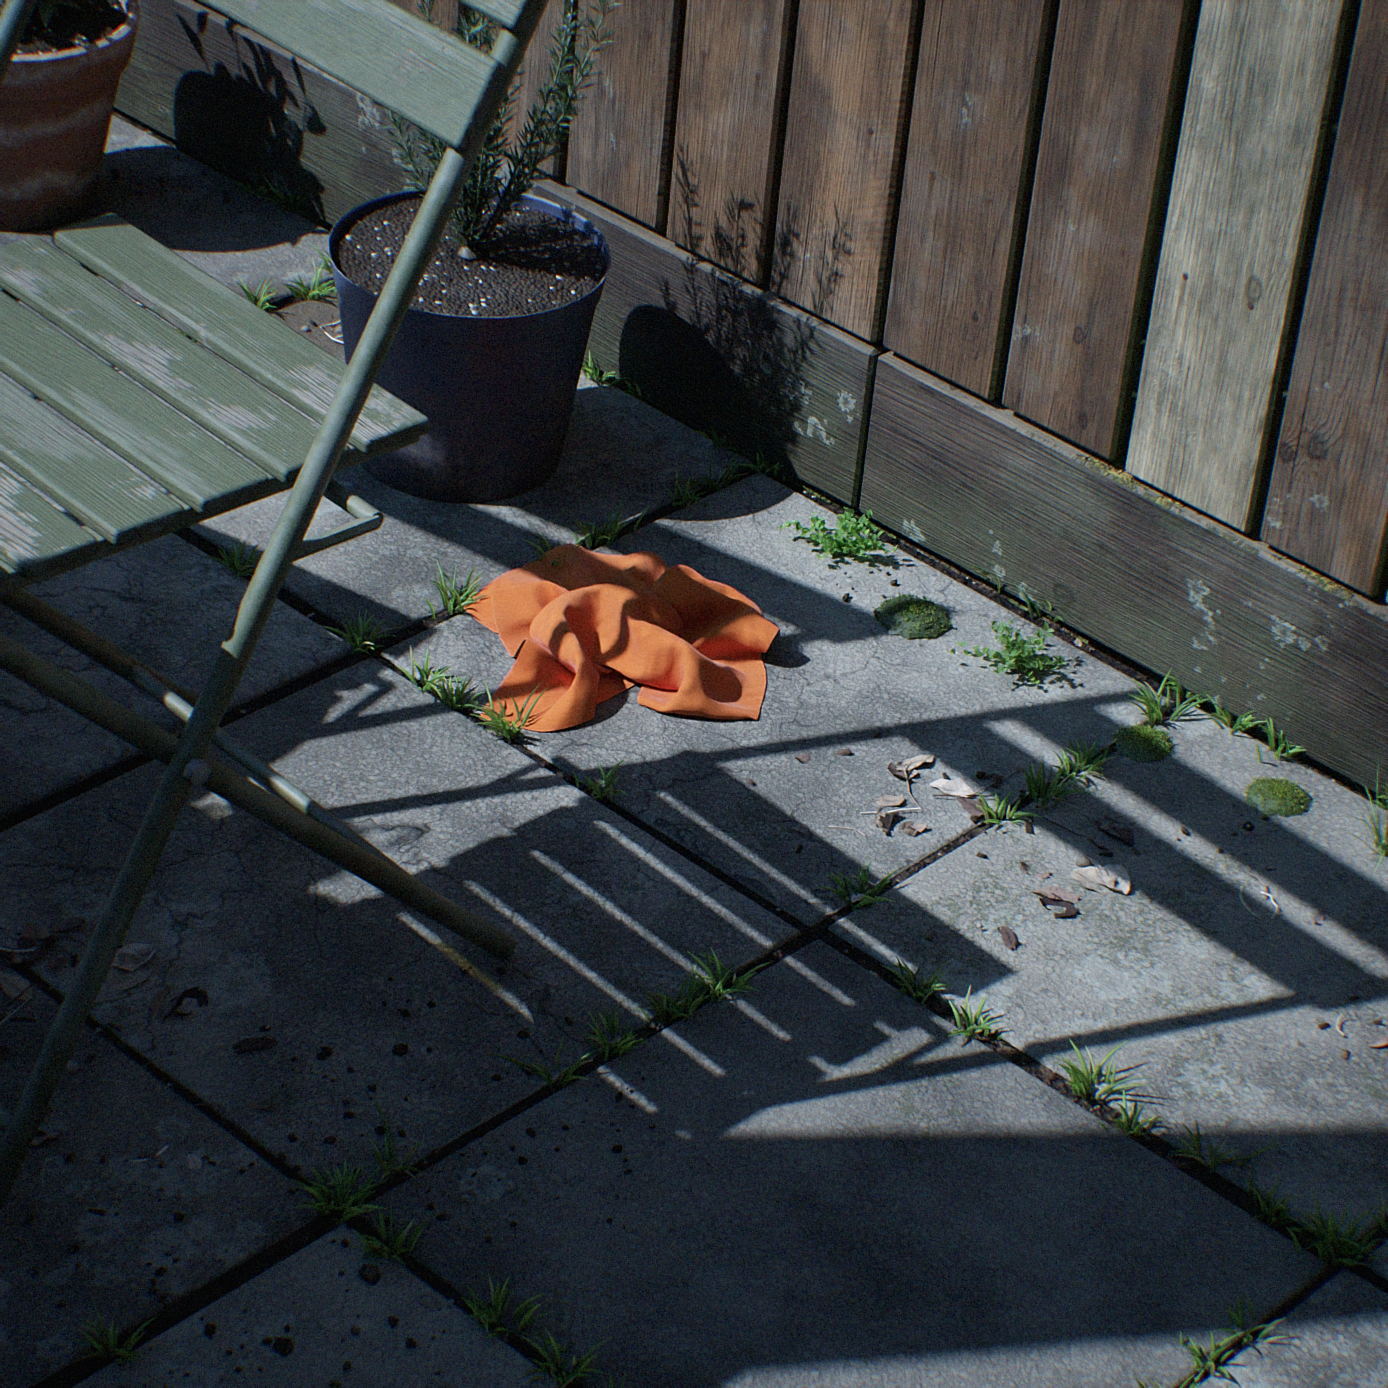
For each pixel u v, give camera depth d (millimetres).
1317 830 2821
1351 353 2730
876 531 3134
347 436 2210
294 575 2992
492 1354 2287
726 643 2935
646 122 3154
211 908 2628
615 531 3064
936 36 2894
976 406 3008
